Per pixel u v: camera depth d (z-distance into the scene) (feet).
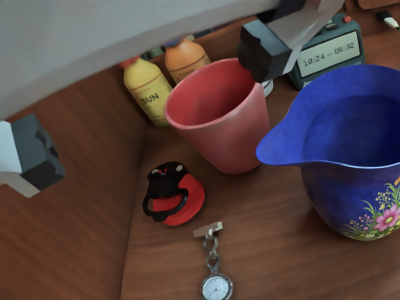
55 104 0.966
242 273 0.830
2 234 0.626
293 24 0.297
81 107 1.104
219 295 0.796
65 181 0.916
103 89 1.287
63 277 0.770
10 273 0.603
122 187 1.213
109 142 1.220
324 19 0.279
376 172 0.436
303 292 0.711
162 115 1.454
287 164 0.504
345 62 1.137
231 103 1.171
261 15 0.209
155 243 1.049
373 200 0.499
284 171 1.008
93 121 1.155
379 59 1.144
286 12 0.191
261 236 0.885
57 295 0.721
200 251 0.946
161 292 0.900
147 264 1.000
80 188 0.974
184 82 1.086
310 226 0.831
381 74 0.586
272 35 0.317
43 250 0.739
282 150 0.573
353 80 0.638
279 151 0.568
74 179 0.959
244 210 0.977
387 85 0.590
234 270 0.848
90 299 0.834
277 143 0.575
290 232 0.849
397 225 0.559
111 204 1.109
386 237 0.691
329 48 1.087
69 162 0.960
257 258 0.842
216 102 1.168
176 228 1.054
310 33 0.294
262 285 0.778
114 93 1.367
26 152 0.239
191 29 0.164
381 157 0.776
